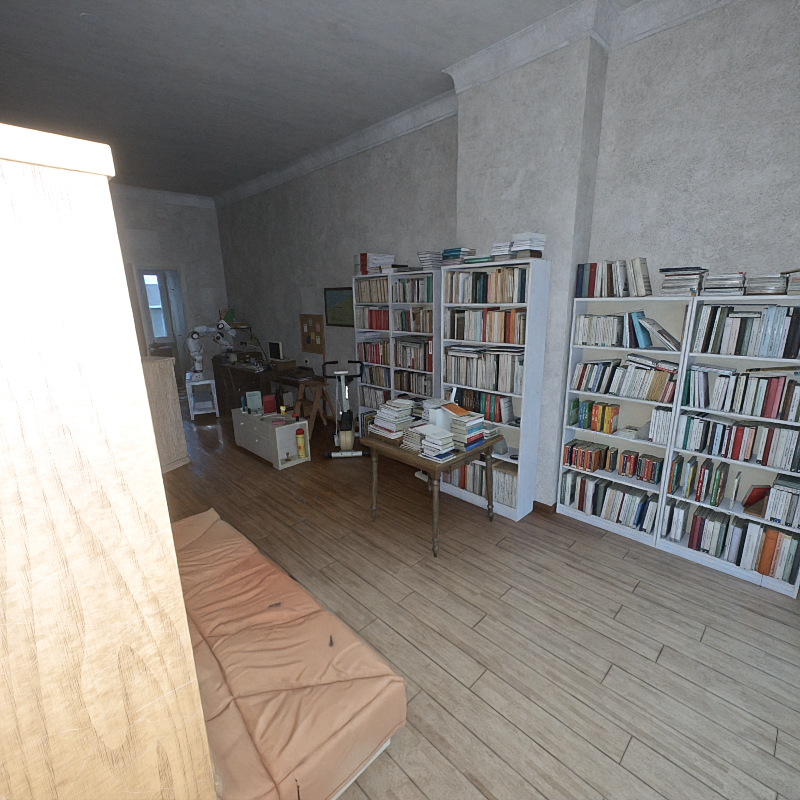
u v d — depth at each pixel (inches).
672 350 105.89
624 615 93.83
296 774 51.21
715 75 97.52
